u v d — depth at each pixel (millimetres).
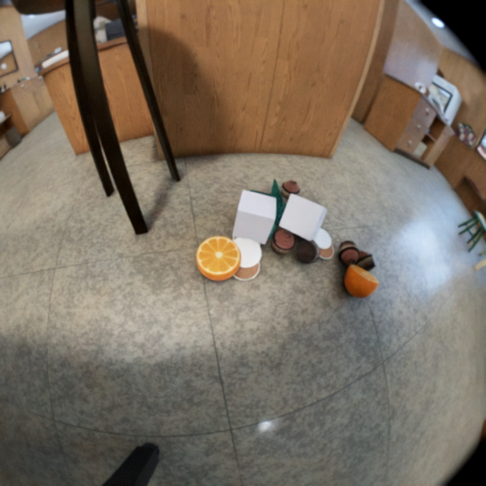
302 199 403
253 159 693
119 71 469
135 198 406
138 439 248
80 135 683
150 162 680
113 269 447
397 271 445
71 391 285
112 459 207
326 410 273
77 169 696
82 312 387
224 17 221
